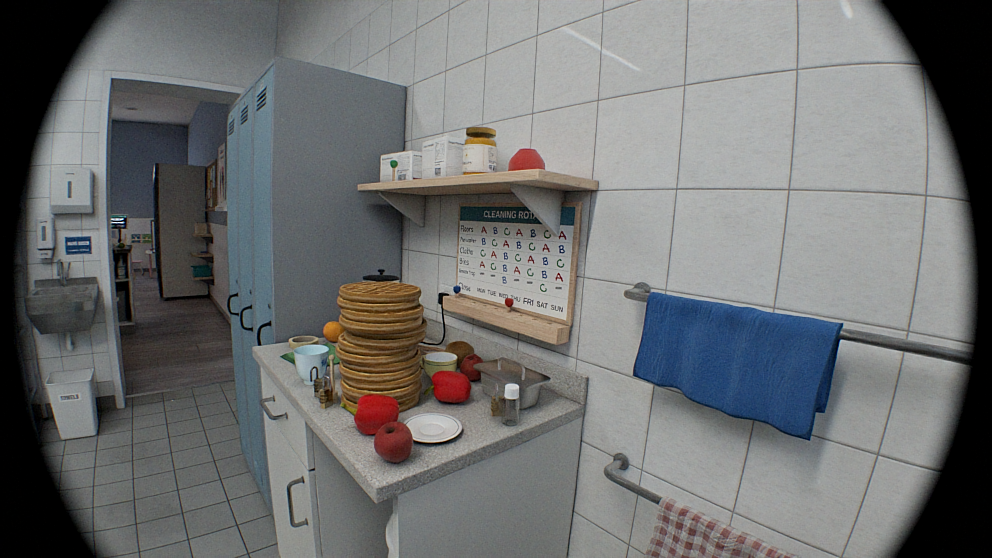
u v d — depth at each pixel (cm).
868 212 56.5
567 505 101.0
